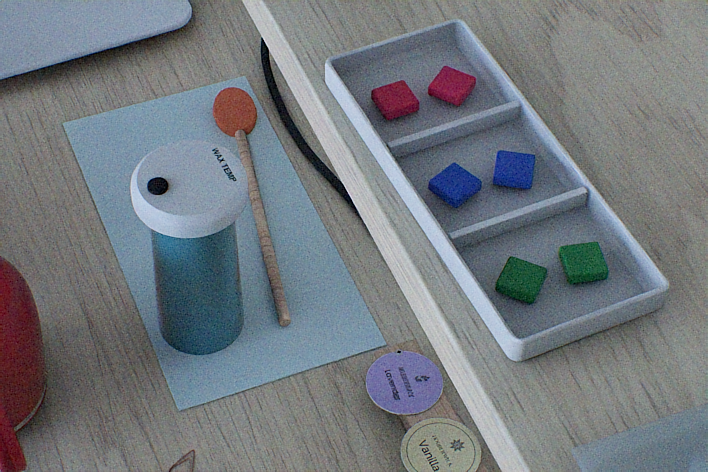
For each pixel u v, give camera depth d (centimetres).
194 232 87.3
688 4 62.3
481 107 57.9
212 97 112.8
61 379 96.1
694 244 53.8
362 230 104.6
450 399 95.5
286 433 93.6
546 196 55.0
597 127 57.6
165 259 91.1
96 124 110.8
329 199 106.5
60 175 107.6
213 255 90.6
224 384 95.8
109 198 106.0
